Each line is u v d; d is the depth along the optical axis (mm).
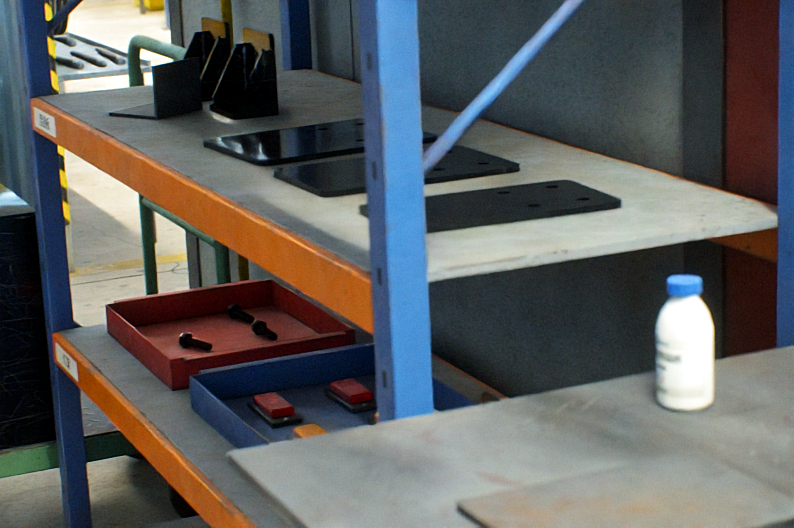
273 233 1917
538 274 2501
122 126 2607
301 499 1282
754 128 1978
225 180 2179
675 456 1310
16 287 3131
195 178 2200
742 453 1333
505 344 2629
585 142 2329
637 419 1417
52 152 2970
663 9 2114
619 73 2226
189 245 4028
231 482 2301
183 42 3870
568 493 1249
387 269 1640
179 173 2246
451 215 1898
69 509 3112
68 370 2951
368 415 2523
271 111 2639
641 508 1216
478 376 2730
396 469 1332
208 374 2597
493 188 2024
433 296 2843
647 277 2233
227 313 3042
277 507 1289
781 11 1803
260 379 2633
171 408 2604
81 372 2866
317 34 3143
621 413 1432
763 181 1977
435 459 1349
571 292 2420
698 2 2035
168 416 2569
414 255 1645
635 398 1467
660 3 2119
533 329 2539
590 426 1406
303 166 2202
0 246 3104
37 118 2901
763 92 1954
